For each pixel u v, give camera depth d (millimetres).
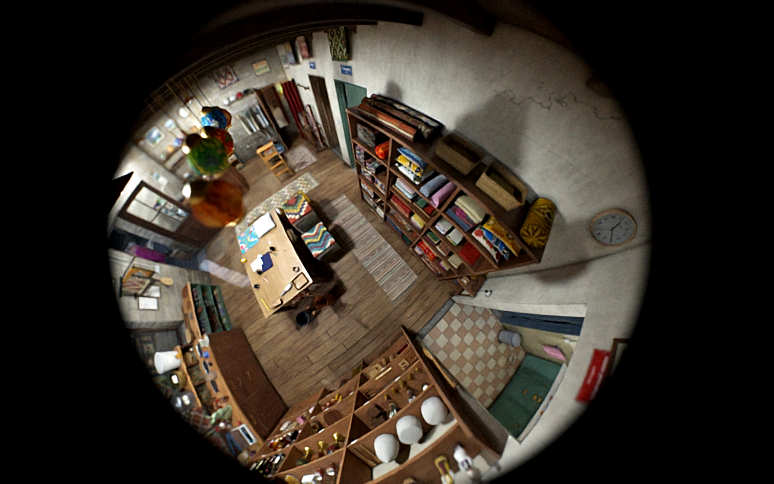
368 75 1258
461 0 208
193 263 2395
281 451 537
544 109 472
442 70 762
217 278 2319
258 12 197
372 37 865
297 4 246
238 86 2220
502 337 1917
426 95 1008
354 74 1377
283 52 2050
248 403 1017
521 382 1389
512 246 876
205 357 1031
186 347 967
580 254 647
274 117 3544
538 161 673
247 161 3898
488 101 700
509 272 1427
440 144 1001
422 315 2247
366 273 2550
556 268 869
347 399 1124
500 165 923
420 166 1177
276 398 1423
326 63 1533
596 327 310
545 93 414
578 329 826
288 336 2018
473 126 903
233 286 2291
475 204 1009
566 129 433
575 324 928
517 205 736
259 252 1864
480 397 1559
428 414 560
